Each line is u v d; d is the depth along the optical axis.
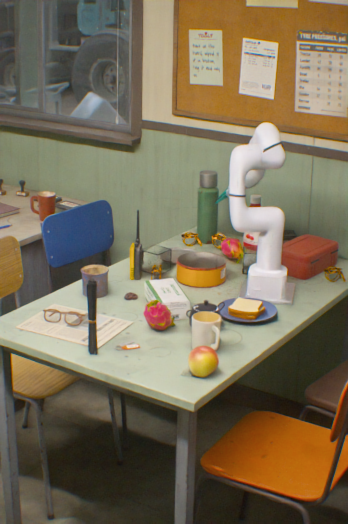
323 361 3.536
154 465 3.362
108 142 3.837
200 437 3.559
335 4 3.086
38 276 3.650
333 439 2.323
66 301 2.914
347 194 3.282
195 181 3.643
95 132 3.814
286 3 3.189
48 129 3.920
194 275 3.034
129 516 3.054
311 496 2.407
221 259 3.140
